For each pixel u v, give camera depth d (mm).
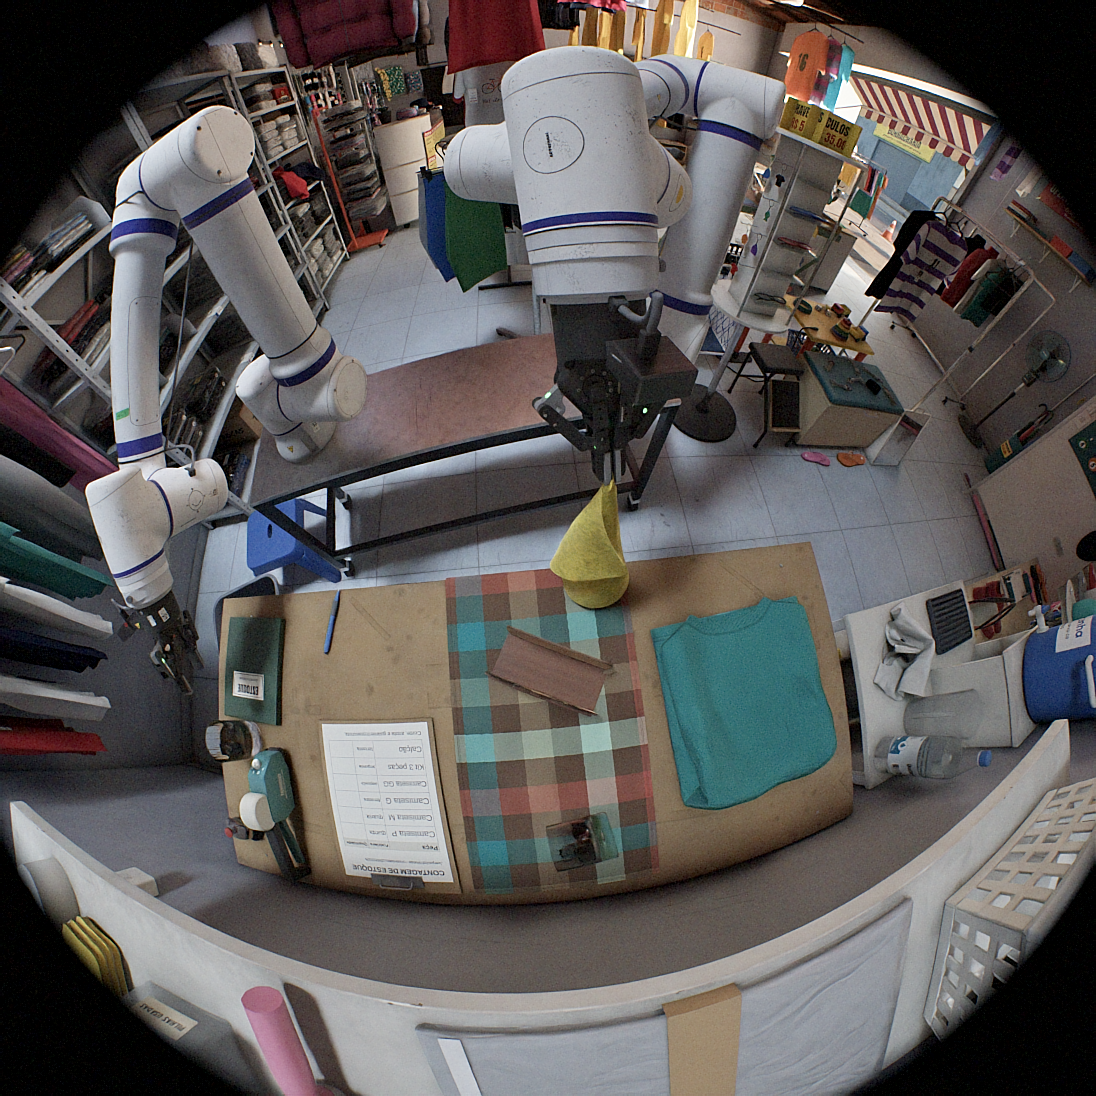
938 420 2010
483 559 1554
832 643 632
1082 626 257
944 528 1652
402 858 490
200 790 831
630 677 617
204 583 1489
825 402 1438
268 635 610
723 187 451
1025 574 1027
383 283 2322
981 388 1858
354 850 487
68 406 595
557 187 165
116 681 833
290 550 1241
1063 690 266
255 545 1246
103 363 561
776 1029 73
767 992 87
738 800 479
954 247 809
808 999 80
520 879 492
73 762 497
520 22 510
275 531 1267
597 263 200
